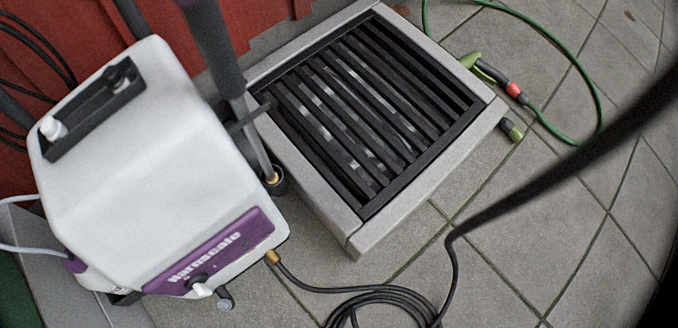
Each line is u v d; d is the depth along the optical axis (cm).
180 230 35.5
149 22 51.9
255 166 66.6
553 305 56.7
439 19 99.8
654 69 87.5
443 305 60.9
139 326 53.6
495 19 99.6
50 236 46.9
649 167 69.0
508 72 89.0
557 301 56.8
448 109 67.3
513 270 62.7
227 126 69.1
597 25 98.5
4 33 31.7
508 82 83.6
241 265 55.5
